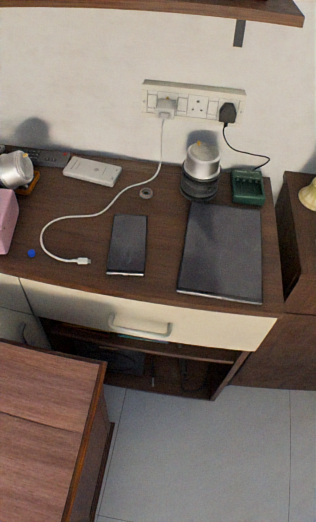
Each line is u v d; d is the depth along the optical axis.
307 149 0.856
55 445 0.475
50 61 0.845
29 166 0.817
